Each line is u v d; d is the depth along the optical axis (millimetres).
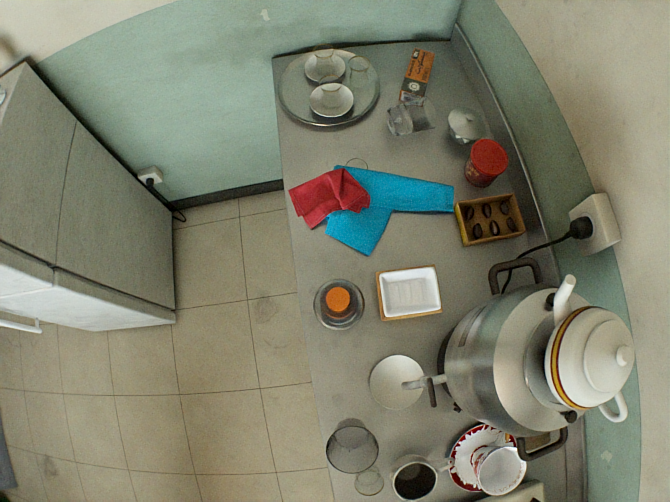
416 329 740
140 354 1564
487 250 786
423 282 746
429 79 928
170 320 1515
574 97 529
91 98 906
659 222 383
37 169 729
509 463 583
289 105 899
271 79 1067
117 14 666
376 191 815
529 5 562
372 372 700
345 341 736
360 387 708
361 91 910
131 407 1484
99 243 1038
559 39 514
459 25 897
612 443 484
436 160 852
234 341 1589
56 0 534
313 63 930
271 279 1670
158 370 1544
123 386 1514
